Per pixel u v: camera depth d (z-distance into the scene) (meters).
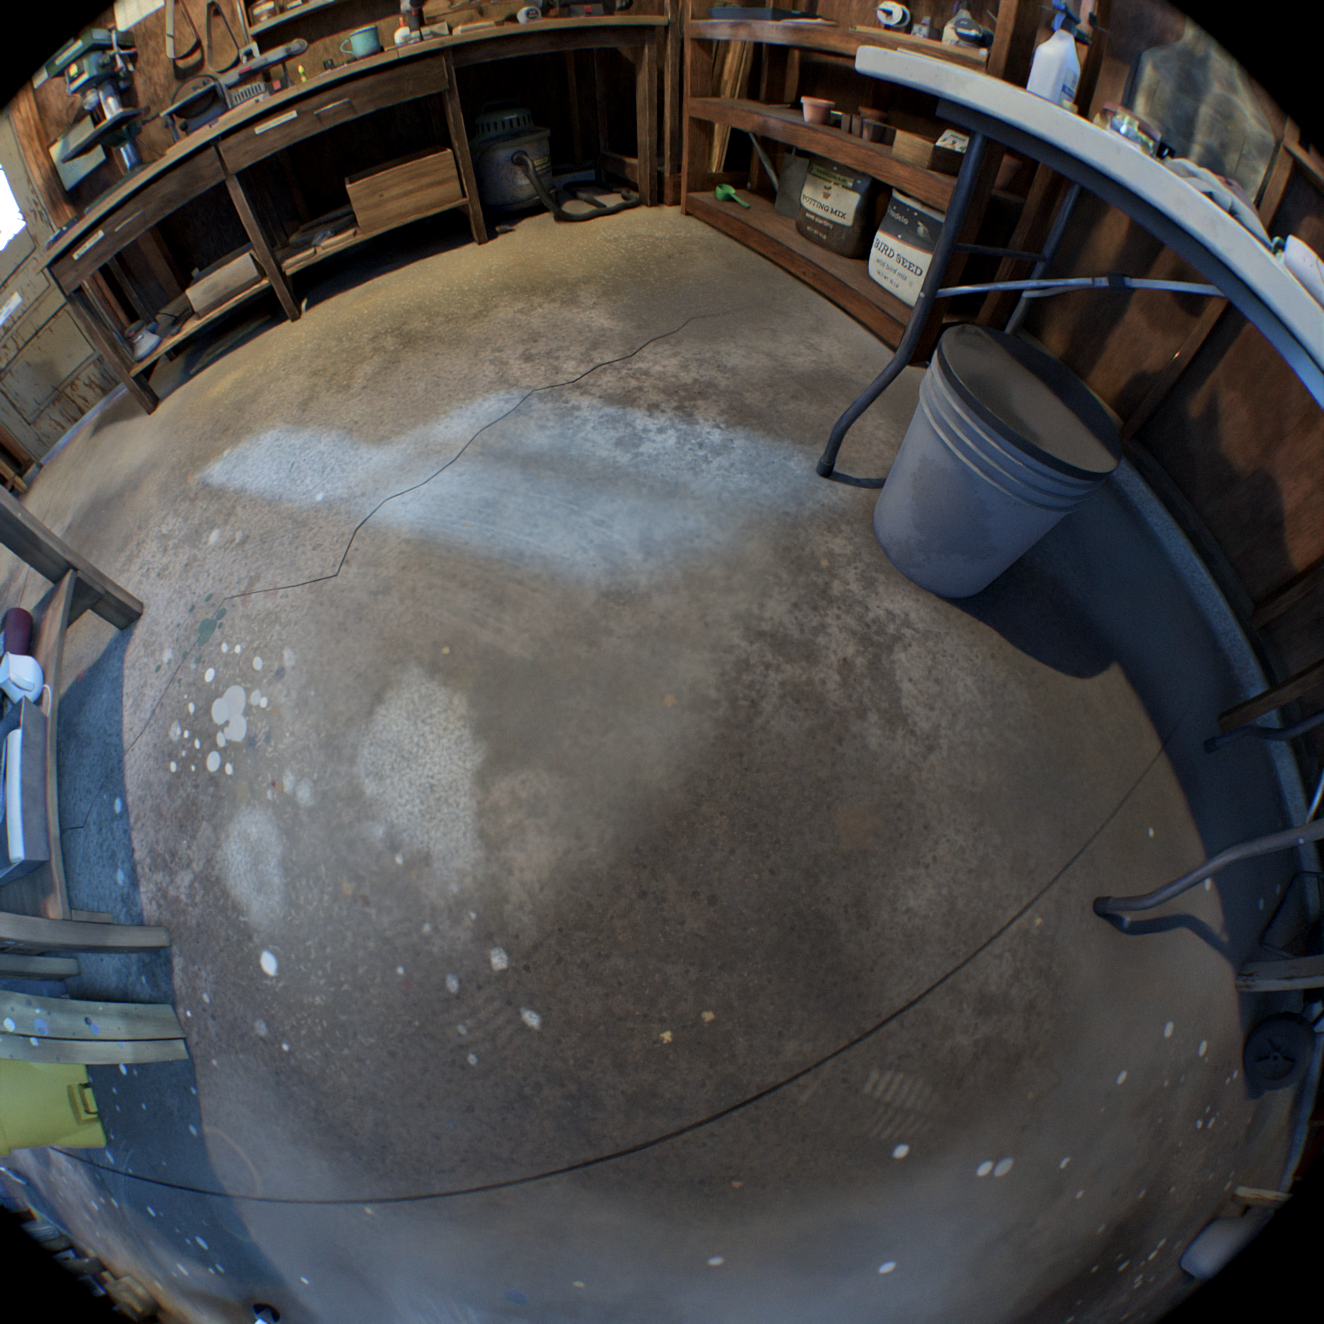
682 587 0.797
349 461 0.942
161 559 0.874
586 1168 0.459
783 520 0.848
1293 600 0.510
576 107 1.328
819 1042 0.530
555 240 1.365
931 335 0.977
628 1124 0.490
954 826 0.638
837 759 0.685
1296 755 0.542
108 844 0.609
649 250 1.303
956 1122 0.450
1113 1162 0.323
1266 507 0.556
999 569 0.691
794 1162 0.453
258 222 0.911
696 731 0.706
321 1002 0.544
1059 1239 0.258
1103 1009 0.485
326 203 1.311
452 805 0.668
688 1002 0.562
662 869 0.634
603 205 1.453
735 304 1.147
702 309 1.133
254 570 0.840
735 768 0.685
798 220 1.147
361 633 0.777
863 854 0.631
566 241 1.356
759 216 1.257
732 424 0.945
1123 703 0.698
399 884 0.623
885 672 0.735
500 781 0.682
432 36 0.685
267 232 1.267
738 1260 0.374
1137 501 0.887
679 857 0.639
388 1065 0.513
